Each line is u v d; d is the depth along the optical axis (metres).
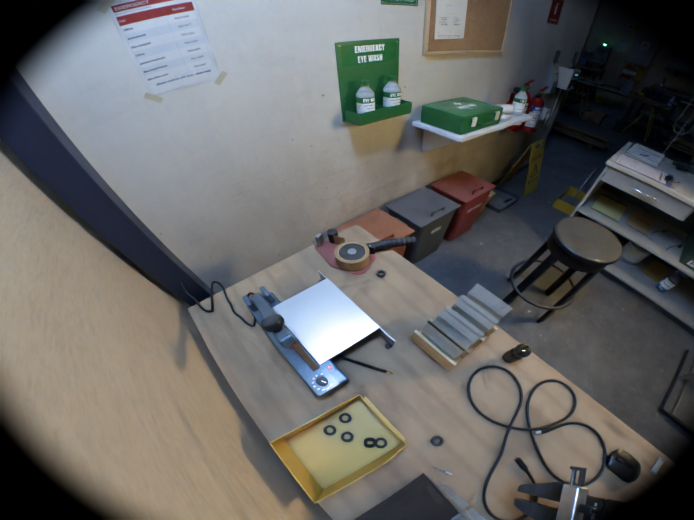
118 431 0.226
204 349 0.710
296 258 0.861
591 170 2.745
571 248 1.024
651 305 1.496
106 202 0.465
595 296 1.609
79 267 0.384
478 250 1.960
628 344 1.343
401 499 0.365
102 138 0.593
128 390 0.299
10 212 0.269
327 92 0.910
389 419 0.525
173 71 0.582
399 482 0.430
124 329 0.403
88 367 0.260
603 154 3.056
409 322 0.690
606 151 3.127
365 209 1.591
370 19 0.755
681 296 1.421
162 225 0.907
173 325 0.630
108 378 0.280
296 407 0.552
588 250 1.010
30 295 0.239
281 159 1.024
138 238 0.566
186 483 0.242
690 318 1.299
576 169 2.754
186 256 1.071
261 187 1.065
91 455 0.171
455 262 1.895
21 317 0.208
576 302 1.594
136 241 0.567
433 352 0.589
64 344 0.247
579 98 5.183
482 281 1.770
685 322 1.293
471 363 0.601
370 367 0.605
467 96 1.355
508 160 2.322
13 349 0.175
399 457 0.467
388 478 0.437
